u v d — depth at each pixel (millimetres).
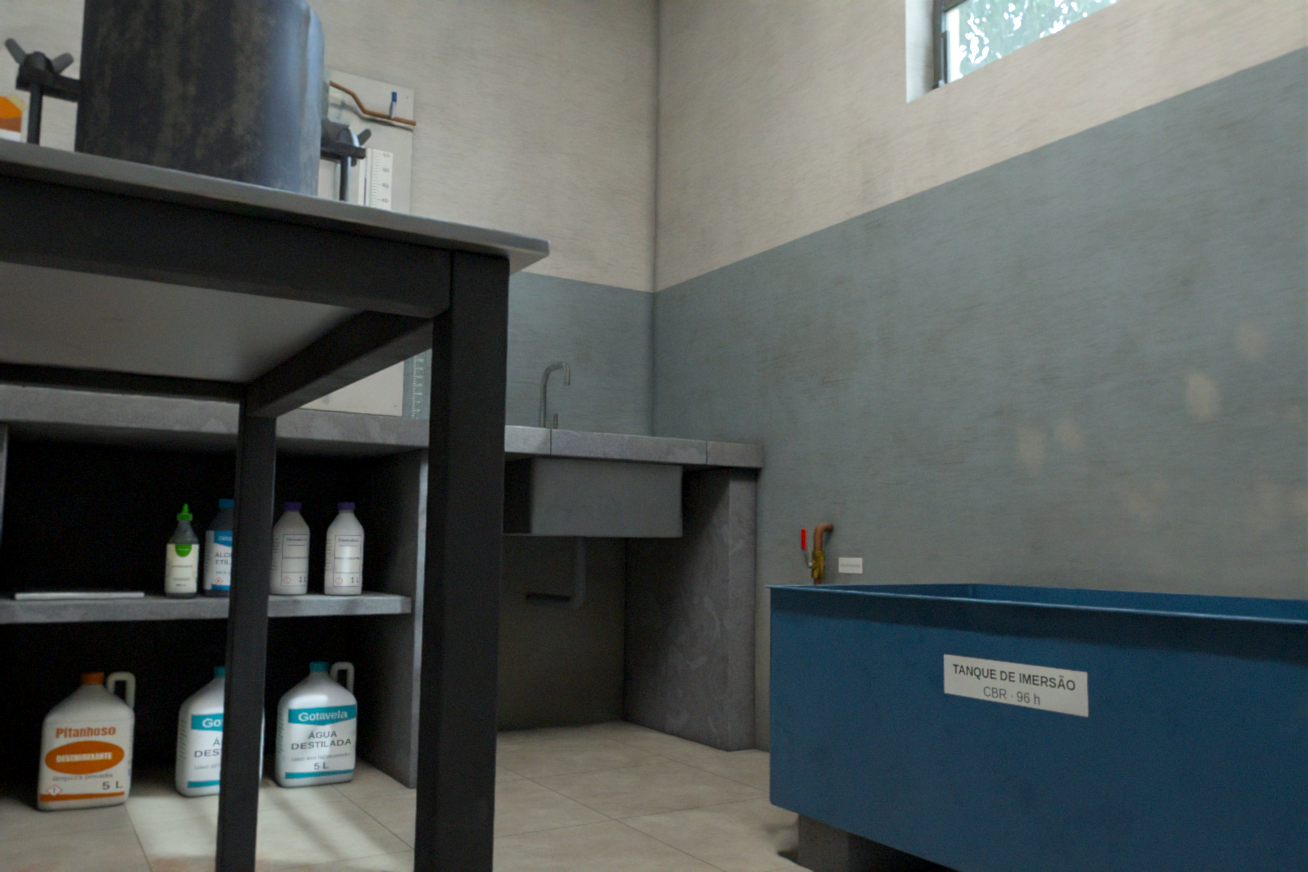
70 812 2257
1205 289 1977
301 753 2506
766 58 3228
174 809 2293
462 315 671
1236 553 1897
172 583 2345
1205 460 1957
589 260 3590
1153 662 1351
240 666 1243
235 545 1260
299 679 2946
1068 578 2194
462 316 671
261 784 2537
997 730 1555
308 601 2436
